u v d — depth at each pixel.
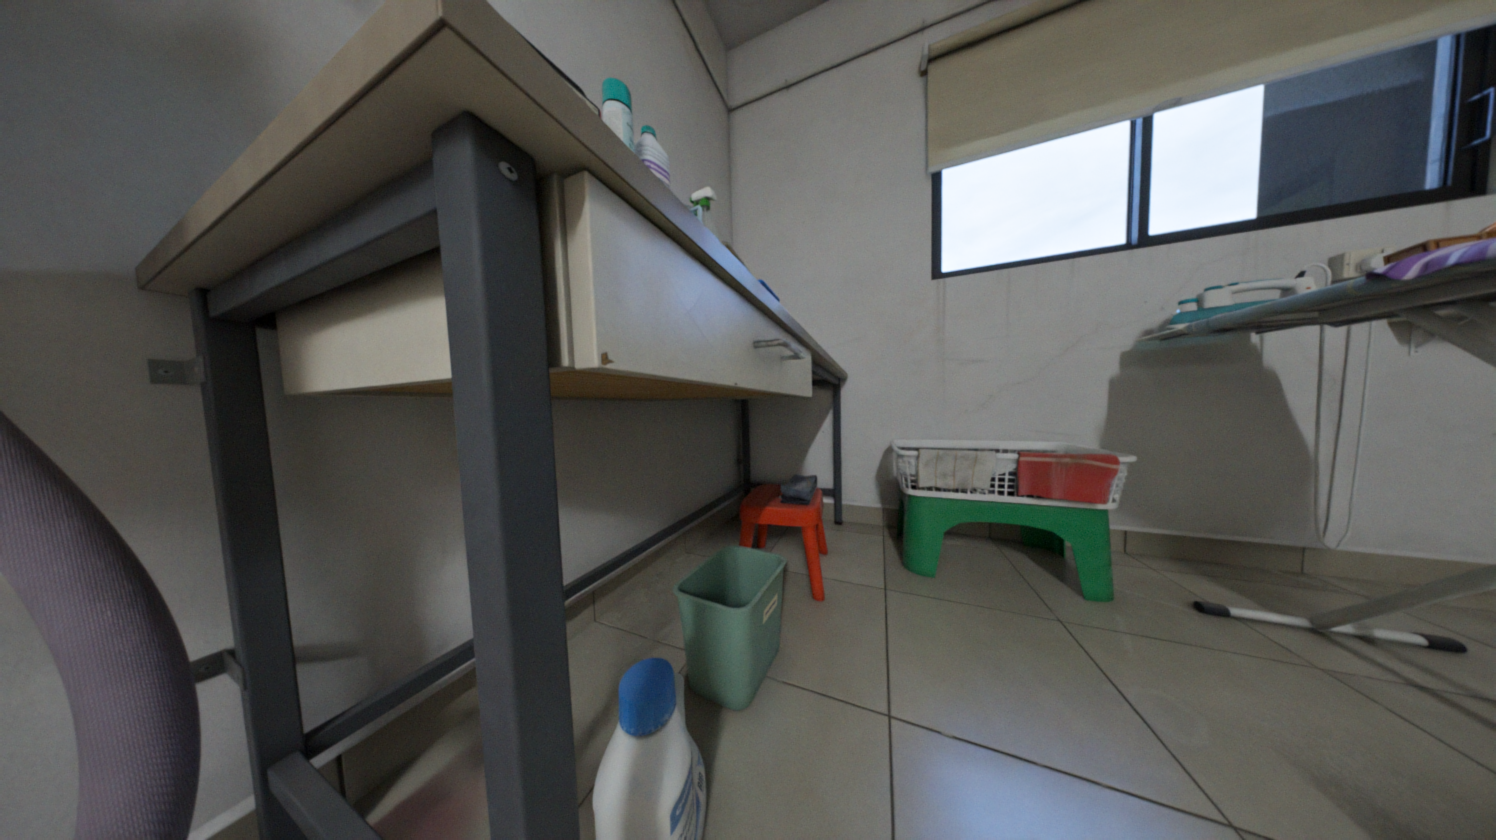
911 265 1.291
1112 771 0.447
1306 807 0.404
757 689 0.580
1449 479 0.845
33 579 0.136
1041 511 0.869
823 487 1.488
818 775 0.450
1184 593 0.856
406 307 0.232
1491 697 0.545
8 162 0.264
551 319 0.175
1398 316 0.656
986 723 0.518
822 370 0.979
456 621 0.541
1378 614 0.618
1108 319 1.078
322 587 0.411
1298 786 0.426
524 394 0.151
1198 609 0.780
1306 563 0.942
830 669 0.632
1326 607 0.787
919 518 0.976
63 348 0.281
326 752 0.412
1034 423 1.173
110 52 0.299
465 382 0.143
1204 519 1.023
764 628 0.594
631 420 0.926
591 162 0.161
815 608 0.824
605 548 0.835
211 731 0.343
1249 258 0.952
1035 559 1.058
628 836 0.290
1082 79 1.037
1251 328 0.739
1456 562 0.844
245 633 0.323
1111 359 1.082
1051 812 0.404
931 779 0.442
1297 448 0.940
